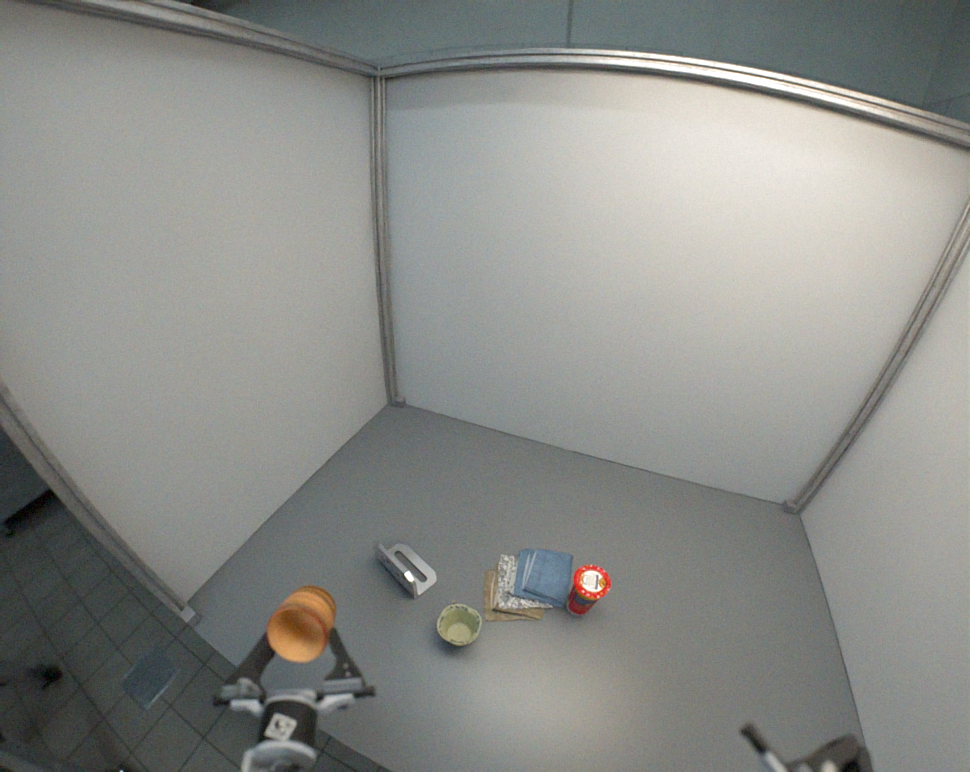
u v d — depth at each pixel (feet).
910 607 1.290
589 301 2.711
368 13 3.772
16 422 0.898
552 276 2.722
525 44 3.532
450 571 2.366
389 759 1.342
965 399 1.280
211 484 2.013
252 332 2.109
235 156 1.596
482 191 2.569
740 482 2.937
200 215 1.539
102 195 1.058
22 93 0.672
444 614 1.925
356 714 1.518
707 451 2.929
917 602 1.259
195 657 3.382
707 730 1.419
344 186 2.480
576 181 2.292
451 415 3.852
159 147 1.207
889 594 1.465
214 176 1.530
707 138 1.819
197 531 1.938
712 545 2.532
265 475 2.480
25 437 0.935
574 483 3.131
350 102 2.200
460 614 1.990
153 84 1.059
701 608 2.085
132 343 1.382
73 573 3.820
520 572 2.307
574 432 3.377
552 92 2.019
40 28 0.633
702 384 2.667
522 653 1.890
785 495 2.801
